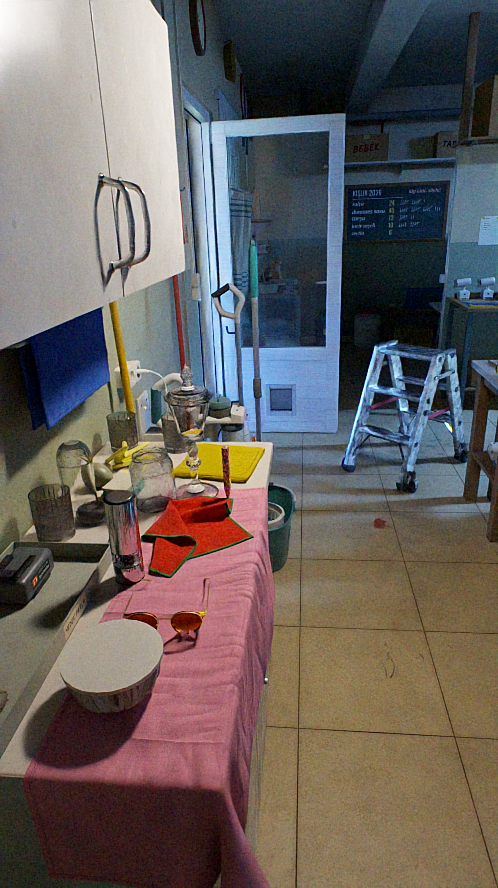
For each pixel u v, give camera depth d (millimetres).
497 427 2998
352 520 2976
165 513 1196
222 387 4204
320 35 4286
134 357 1966
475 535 2793
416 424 3166
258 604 1053
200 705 746
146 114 1105
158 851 669
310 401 4125
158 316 2284
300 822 1496
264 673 1093
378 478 3441
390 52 3994
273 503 2615
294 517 3029
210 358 4190
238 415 1974
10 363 1140
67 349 1235
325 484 3391
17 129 612
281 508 2564
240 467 1437
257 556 1083
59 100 716
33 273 649
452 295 4618
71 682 710
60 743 699
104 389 1673
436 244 6702
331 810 1524
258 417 2357
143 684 724
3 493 1115
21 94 620
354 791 1572
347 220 6691
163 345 2366
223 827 632
